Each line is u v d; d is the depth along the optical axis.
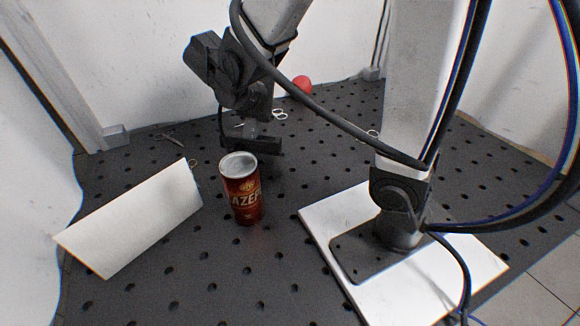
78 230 0.288
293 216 0.432
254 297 0.330
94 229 0.302
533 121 0.526
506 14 0.516
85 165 0.801
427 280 0.331
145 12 0.473
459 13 0.173
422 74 0.209
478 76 0.604
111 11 0.459
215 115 0.657
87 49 0.481
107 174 0.498
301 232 0.401
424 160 0.233
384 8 0.714
